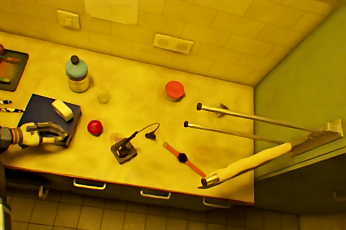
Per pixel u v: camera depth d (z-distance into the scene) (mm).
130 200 1860
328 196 1416
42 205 1874
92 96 1286
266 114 1320
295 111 1094
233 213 2139
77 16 1148
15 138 947
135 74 1379
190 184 1232
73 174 1140
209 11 1057
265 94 1369
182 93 1327
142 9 1087
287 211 2101
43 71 1280
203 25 1129
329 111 908
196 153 1293
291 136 1088
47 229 1828
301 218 2206
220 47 1244
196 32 1172
